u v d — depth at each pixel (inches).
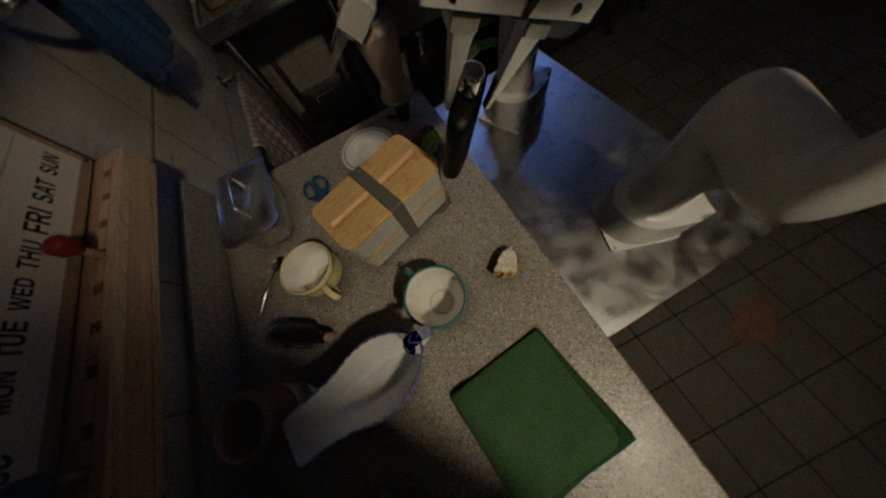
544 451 11.51
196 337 14.05
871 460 33.24
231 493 11.57
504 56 8.39
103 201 12.72
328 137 60.98
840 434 34.55
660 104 57.10
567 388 12.10
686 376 39.69
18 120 12.23
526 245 15.18
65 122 14.10
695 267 17.50
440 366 13.74
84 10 15.19
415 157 14.19
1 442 7.51
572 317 13.40
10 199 10.24
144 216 13.12
